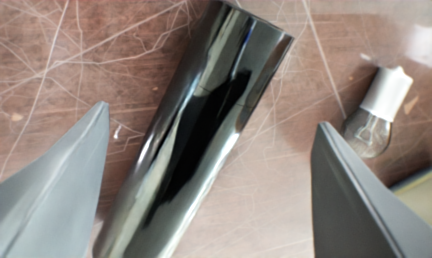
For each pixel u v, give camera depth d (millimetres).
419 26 176
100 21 127
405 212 71
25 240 64
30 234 65
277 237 212
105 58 134
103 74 136
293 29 154
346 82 176
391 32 172
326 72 169
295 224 212
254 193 190
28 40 122
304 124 179
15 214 65
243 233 201
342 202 84
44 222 71
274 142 178
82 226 94
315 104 176
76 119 140
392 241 65
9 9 116
